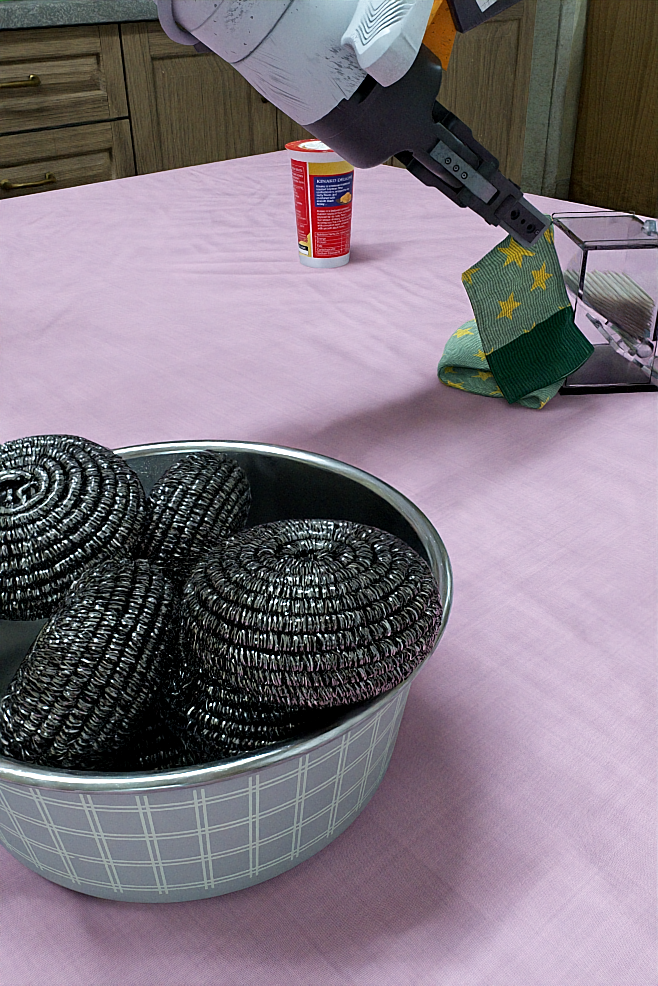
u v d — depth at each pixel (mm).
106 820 261
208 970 277
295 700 250
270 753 248
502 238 973
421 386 646
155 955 281
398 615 252
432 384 648
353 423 597
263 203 1124
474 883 302
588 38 3761
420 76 482
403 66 428
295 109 485
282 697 249
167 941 285
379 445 570
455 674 389
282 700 251
